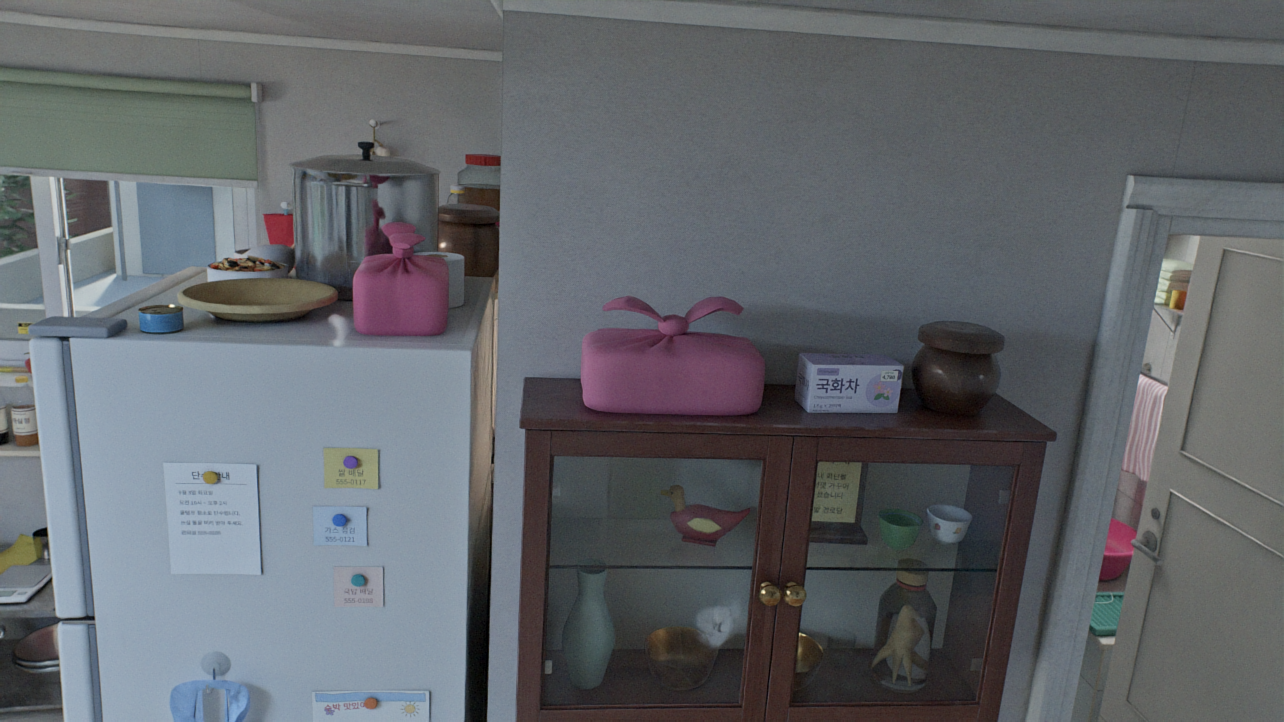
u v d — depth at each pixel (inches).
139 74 119.75
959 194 57.88
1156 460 106.43
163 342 60.47
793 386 59.18
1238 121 58.57
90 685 66.18
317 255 74.51
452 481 64.96
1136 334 61.40
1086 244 59.60
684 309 57.90
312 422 62.84
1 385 125.56
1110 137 57.96
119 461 62.15
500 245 55.70
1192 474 100.80
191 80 120.56
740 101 55.02
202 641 66.04
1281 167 59.65
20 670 123.36
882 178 57.11
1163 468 105.26
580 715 55.19
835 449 52.55
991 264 59.27
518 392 58.15
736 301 58.12
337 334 64.73
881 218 57.74
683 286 57.52
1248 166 59.40
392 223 69.76
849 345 59.67
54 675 124.91
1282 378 89.57
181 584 64.80
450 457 64.50
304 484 63.89
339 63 121.88
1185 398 102.13
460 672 68.81
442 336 66.00
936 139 56.84
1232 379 95.61
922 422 53.66
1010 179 57.98
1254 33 53.72
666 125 54.92
